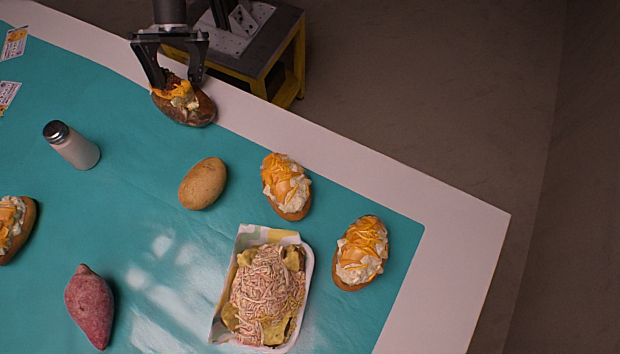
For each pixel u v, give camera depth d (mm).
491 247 558
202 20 1059
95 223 566
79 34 747
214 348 491
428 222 575
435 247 558
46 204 575
